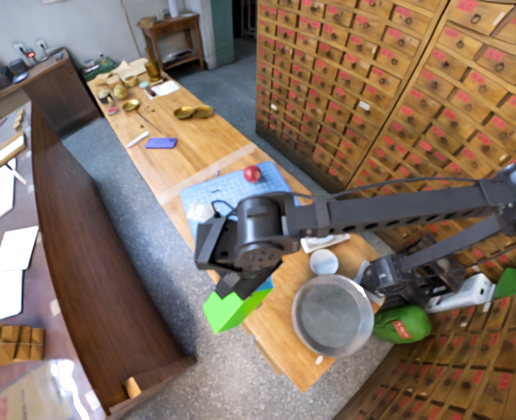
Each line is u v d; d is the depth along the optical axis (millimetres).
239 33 4125
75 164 1653
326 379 1241
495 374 540
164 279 1544
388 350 1322
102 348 621
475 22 554
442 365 825
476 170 894
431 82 851
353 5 878
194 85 2919
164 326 1327
